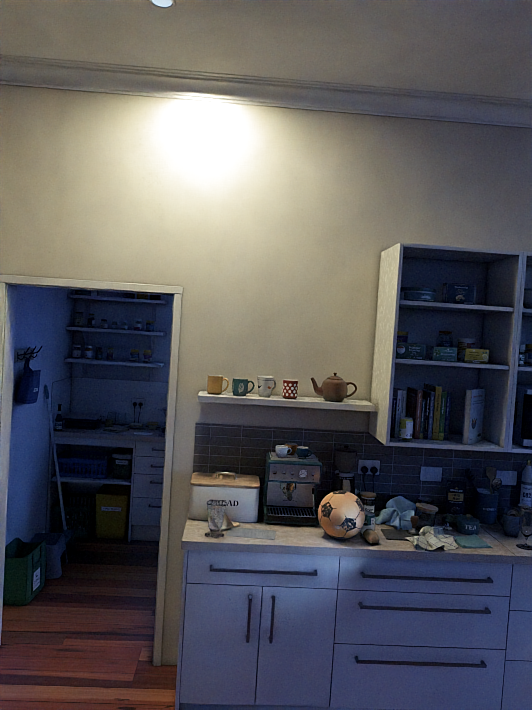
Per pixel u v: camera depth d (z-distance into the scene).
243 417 3.417
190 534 2.892
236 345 3.397
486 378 3.353
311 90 3.288
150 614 4.037
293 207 3.379
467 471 3.399
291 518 3.100
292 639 2.877
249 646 2.868
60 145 3.301
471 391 3.108
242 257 3.377
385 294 3.248
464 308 3.088
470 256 3.214
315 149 3.371
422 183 3.409
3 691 3.119
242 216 3.367
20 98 3.280
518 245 3.452
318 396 3.433
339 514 2.870
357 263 3.411
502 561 2.886
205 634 2.855
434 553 2.867
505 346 3.143
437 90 3.247
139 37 2.856
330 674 2.894
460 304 3.057
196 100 3.327
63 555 4.834
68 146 3.303
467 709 2.936
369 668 2.902
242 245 3.374
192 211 3.352
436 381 3.445
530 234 3.453
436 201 3.418
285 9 2.524
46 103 3.287
